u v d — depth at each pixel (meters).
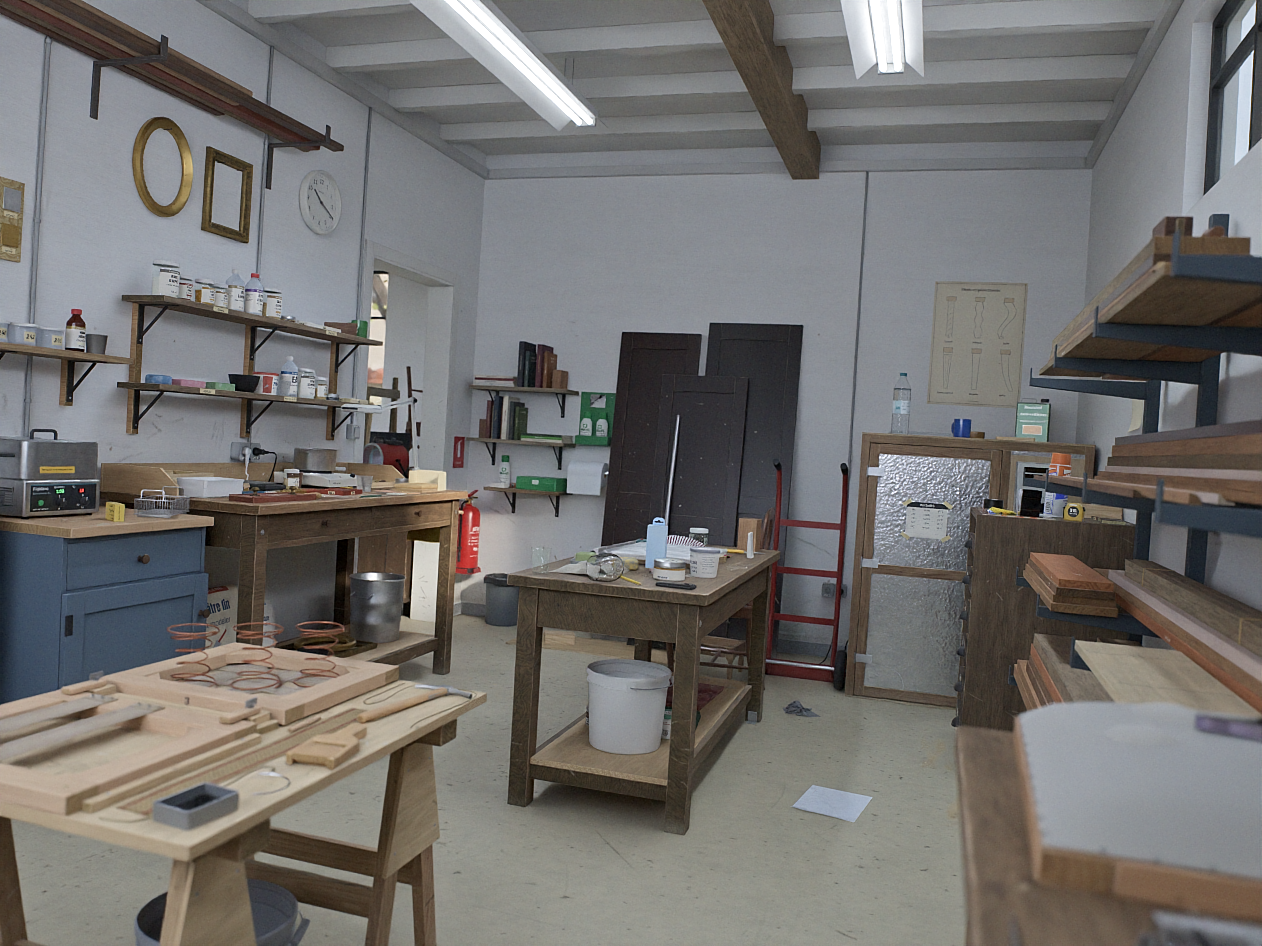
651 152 6.121
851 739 4.156
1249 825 0.781
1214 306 1.767
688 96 4.829
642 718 3.268
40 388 3.328
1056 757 0.968
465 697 2.123
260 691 2.072
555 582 3.108
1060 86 4.650
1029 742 1.087
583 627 3.126
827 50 4.423
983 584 3.669
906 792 3.529
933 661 4.773
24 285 3.240
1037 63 4.330
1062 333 2.899
